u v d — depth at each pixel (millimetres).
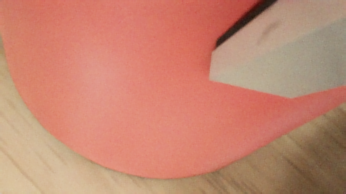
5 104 131
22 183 122
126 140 108
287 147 146
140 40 75
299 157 146
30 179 123
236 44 62
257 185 138
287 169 143
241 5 62
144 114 94
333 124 155
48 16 84
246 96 82
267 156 143
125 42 77
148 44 75
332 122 155
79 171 127
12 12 95
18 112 131
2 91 133
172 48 74
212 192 133
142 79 84
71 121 112
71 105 105
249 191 136
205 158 113
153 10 68
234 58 61
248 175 138
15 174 123
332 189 143
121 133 105
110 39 78
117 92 91
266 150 144
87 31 80
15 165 124
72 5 76
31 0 84
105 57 83
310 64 55
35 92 115
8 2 94
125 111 96
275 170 141
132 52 78
